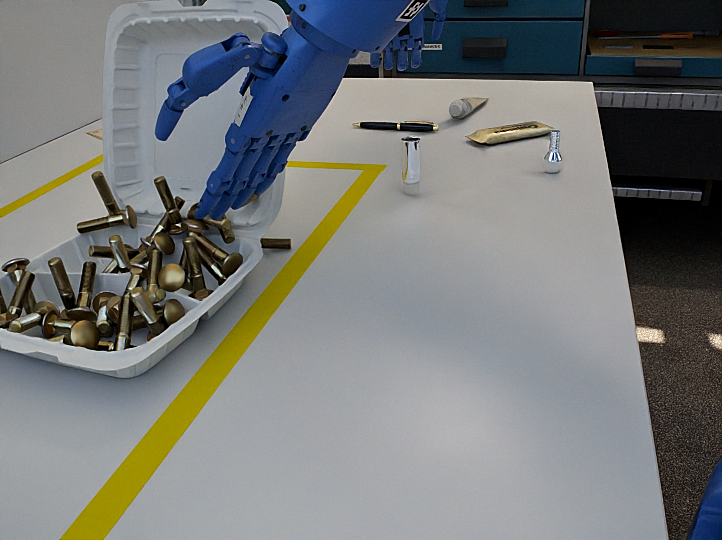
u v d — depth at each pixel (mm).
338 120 1078
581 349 475
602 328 498
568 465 374
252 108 451
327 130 1027
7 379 473
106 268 584
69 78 1087
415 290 564
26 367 486
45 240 697
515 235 653
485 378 450
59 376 474
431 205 732
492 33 1945
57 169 919
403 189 764
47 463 394
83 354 435
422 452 389
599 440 390
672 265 2200
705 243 2337
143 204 646
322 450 395
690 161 1900
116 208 627
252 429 414
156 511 357
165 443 406
